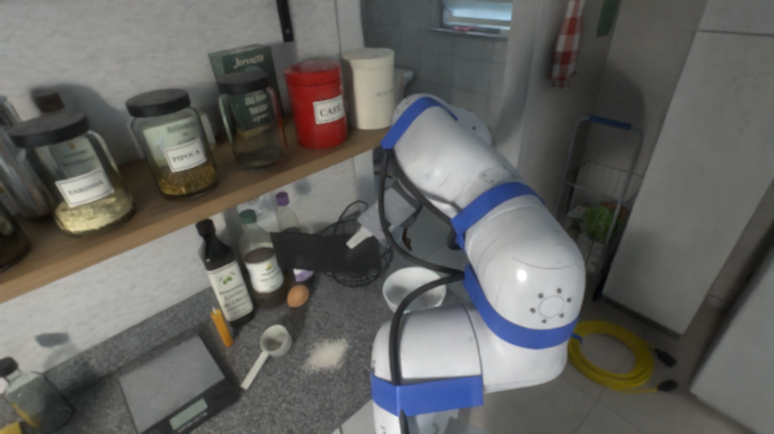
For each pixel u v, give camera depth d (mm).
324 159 667
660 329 1876
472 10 2368
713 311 1962
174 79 689
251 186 595
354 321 878
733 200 1392
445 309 348
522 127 1565
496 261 290
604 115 1989
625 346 1823
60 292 702
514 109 1558
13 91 560
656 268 1699
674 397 1611
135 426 686
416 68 2803
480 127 455
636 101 1856
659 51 1709
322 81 626
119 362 805
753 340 1295
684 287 1644
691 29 1599
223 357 818
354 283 979
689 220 1524
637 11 1709
